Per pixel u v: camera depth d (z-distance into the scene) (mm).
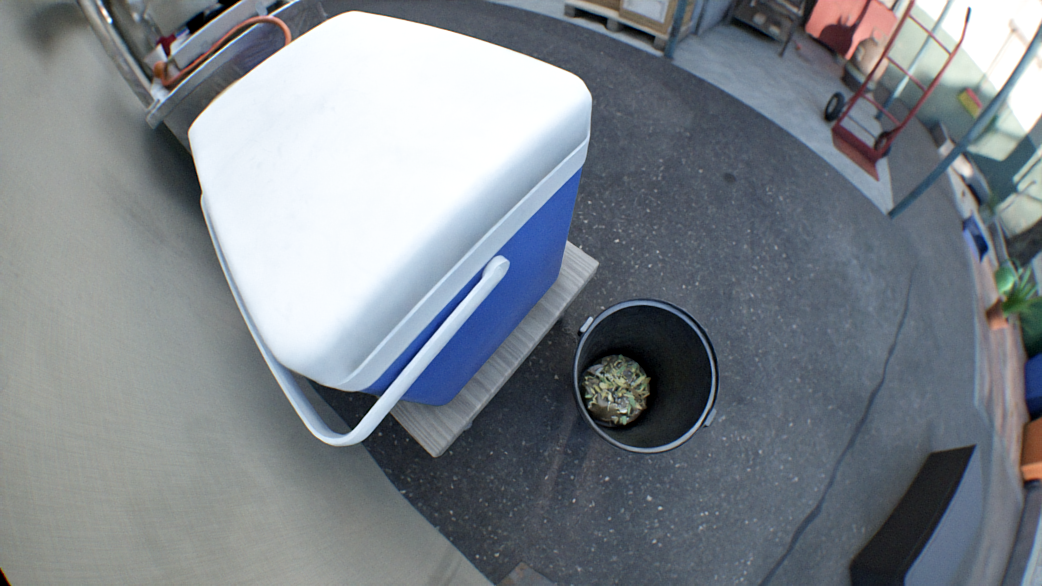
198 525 162
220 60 494
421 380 333
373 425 257
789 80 1499
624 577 568
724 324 849
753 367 789
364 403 771
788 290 888
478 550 613
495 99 260
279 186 227
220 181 238
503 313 437
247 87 323
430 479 692
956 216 1081
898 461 567
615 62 1429
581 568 587
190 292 471
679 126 1212
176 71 502
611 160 1117
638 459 706
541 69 282
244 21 519
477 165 226
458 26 1653
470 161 228
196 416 273
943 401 610
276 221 211
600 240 974
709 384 519
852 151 1222
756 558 542
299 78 310
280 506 303
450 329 279
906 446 583
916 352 734
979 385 572
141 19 530
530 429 749
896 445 597
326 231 205
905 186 1153
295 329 174
